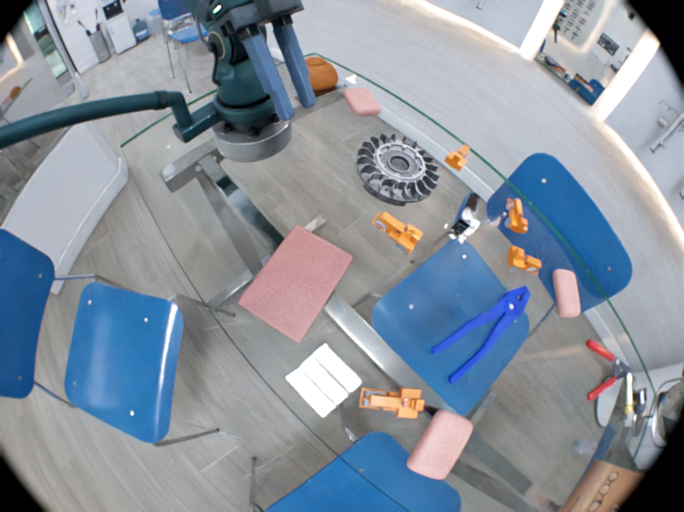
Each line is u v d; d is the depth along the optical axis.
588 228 0.413
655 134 0.371
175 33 1.381
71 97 1.777
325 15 1.282
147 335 0.556
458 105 1.150
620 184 0.659
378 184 0.413
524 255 0.367
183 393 0.871
